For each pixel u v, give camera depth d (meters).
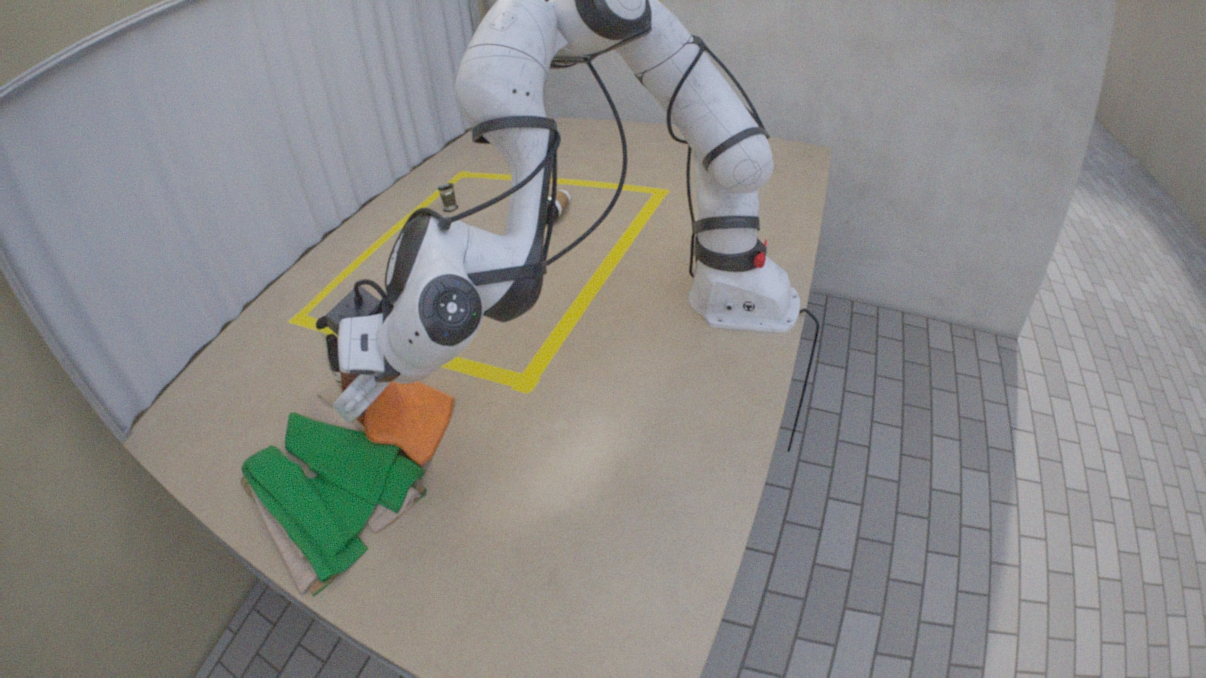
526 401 0.948
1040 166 1.526
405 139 1.715
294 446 0.878
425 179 1.688
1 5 0.438
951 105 1.570
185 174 1.005
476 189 1.580
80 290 0.794
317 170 1.394
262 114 1.168
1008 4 1.220
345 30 1.307
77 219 0.756
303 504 0.779
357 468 0.833
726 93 0.781
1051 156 1.477
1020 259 1.797
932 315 2.163
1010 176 1.617
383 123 1.594
